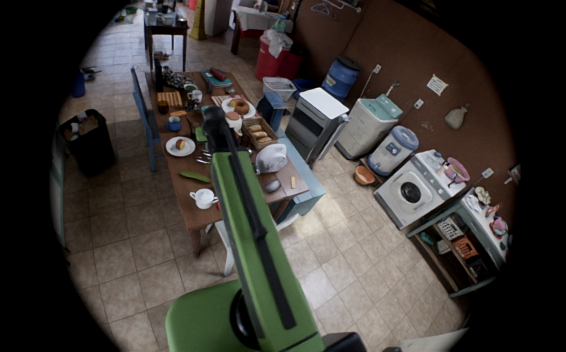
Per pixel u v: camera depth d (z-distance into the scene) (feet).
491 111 6.354
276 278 1.272
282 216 6.651
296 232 7.009
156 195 6.164
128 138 7.016
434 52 7.475
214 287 1.586
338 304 5.966
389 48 8.966
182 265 5.268
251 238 1.387
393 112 9.171
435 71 7.672
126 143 6.867
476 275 6.512
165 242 5.460
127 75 9.049
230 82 6.417
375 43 9.443
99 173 5.889
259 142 5.131
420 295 7.020
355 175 9.640
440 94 7.763
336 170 9.708
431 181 7.077
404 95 9.014
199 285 5.121
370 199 9.262
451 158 7.494
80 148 4.844
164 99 5.132
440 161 7.700
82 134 4.782
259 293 1.195
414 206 7.765
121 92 8.253
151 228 5.544
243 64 13.255
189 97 5.544
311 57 13.084
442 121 7.965
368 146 10.090
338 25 10.823
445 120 7.713
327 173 9.369
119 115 7.484
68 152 5.843
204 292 1.531
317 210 7.884
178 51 11.826
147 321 4.238
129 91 8.445
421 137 8.848
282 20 12.798
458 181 7.109
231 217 1.438
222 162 1.696
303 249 6.714
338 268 6.700
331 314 5.723
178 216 6.019
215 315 1.456
